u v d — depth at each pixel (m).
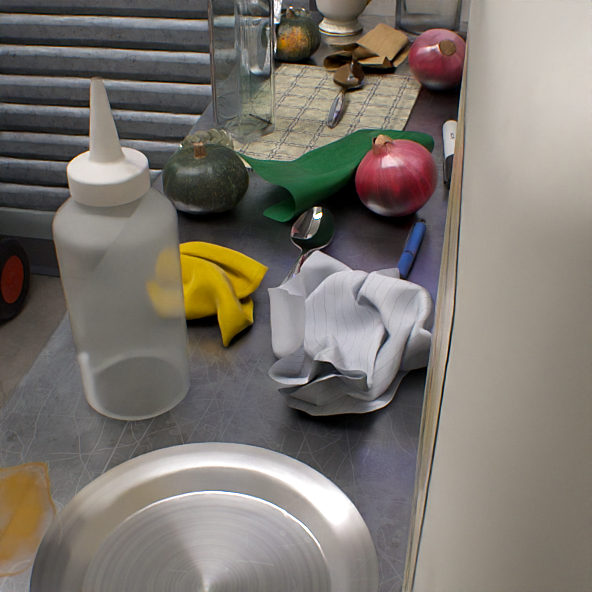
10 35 1.878
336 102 0.868
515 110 0.125
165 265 0.604
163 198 0.736
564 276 0.117
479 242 0.137
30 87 1.949
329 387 0.525
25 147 2.051
